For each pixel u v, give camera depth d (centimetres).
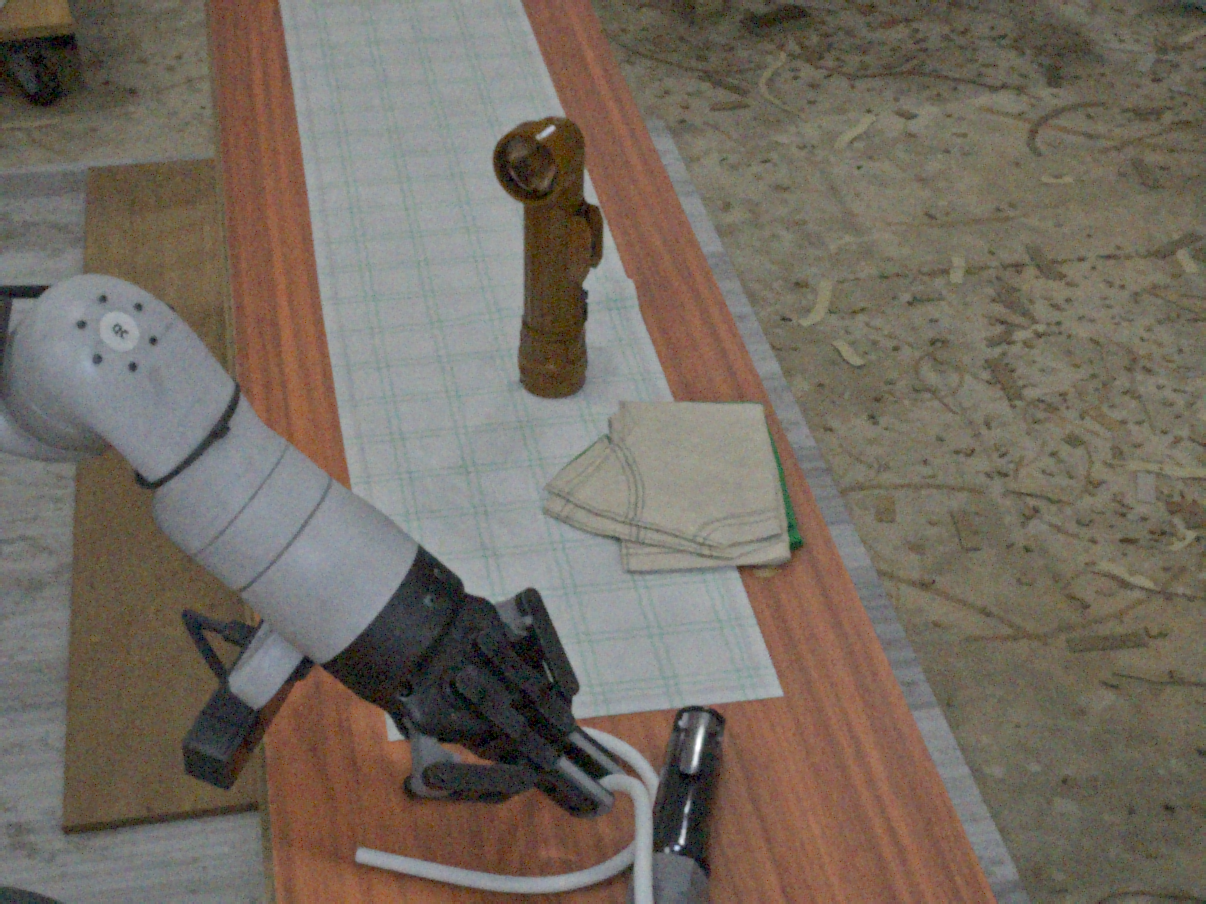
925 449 229.0
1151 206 277.2
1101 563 212.7
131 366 82.3
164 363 83.6
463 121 162.2
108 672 193.4
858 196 277.7
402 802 100.8
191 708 189.6
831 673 109.4
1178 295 257.5
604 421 128.2
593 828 99.7
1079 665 199.5
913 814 100.9
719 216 272.2
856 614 113.4
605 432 127.3
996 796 184.6
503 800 91.7
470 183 153.7
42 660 196.3
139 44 312.9
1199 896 174.7
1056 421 234.2
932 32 323.0
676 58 312.9
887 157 287.4
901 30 323.4
